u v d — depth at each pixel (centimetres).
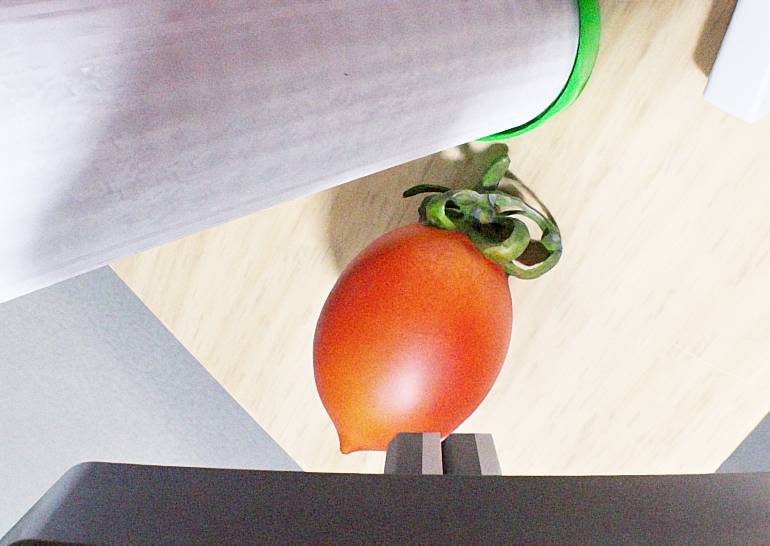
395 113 22.7
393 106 22.5
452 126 25.5
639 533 10.4
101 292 48.6
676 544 10.1
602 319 31.8
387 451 17.6
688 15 27.6
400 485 11.7
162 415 44.7
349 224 36.7
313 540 10.3
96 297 48.2
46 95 15.2
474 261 30.0
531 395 34.1
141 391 45.2
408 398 29.1
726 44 25.6
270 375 41.2
